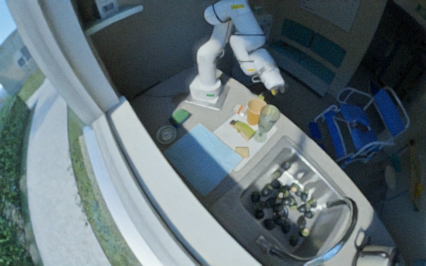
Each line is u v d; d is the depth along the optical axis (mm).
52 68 205
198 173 593
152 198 305
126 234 266
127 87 1296
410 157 575
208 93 738
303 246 483
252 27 395
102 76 365
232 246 245
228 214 501
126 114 439
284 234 564
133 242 256
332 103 1976
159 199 304
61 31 186
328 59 1693
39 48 148
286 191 639
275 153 620
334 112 1471
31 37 114
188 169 604
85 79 327
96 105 373
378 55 2312
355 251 301
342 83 1746
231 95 814
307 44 1849
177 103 798
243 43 434
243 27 402
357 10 795
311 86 2012
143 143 381
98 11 306
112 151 340
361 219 382
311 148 622
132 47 1056
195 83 754
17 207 1072
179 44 1354
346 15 999
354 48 1223
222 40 608
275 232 577
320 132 1568
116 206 301
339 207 473
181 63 1550
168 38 1225
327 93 2105
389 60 1842
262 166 594
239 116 734
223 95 804
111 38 869
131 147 375
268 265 374
